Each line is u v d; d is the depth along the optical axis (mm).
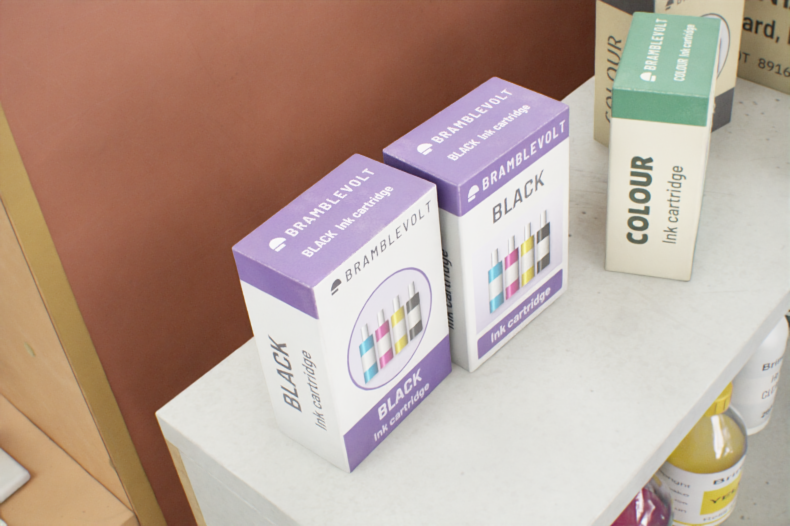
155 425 679
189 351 677
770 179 551
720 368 452
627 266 502
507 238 440
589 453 424
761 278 493
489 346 467
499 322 465
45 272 561
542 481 416
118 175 577
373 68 705
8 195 524
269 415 459
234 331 703
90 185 564
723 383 460
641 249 492
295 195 696
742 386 788
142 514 699
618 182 472
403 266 403
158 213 610
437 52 751
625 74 447
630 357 463
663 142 450
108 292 604
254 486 429
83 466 730
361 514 413
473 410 449
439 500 415
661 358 460
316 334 378
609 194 478
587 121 610
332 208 395
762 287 488
